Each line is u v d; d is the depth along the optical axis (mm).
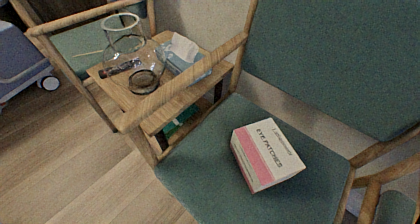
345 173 479
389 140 428
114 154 977
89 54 823
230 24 672
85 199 831
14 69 1037
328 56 394
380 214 436
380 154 455
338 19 350
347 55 370
